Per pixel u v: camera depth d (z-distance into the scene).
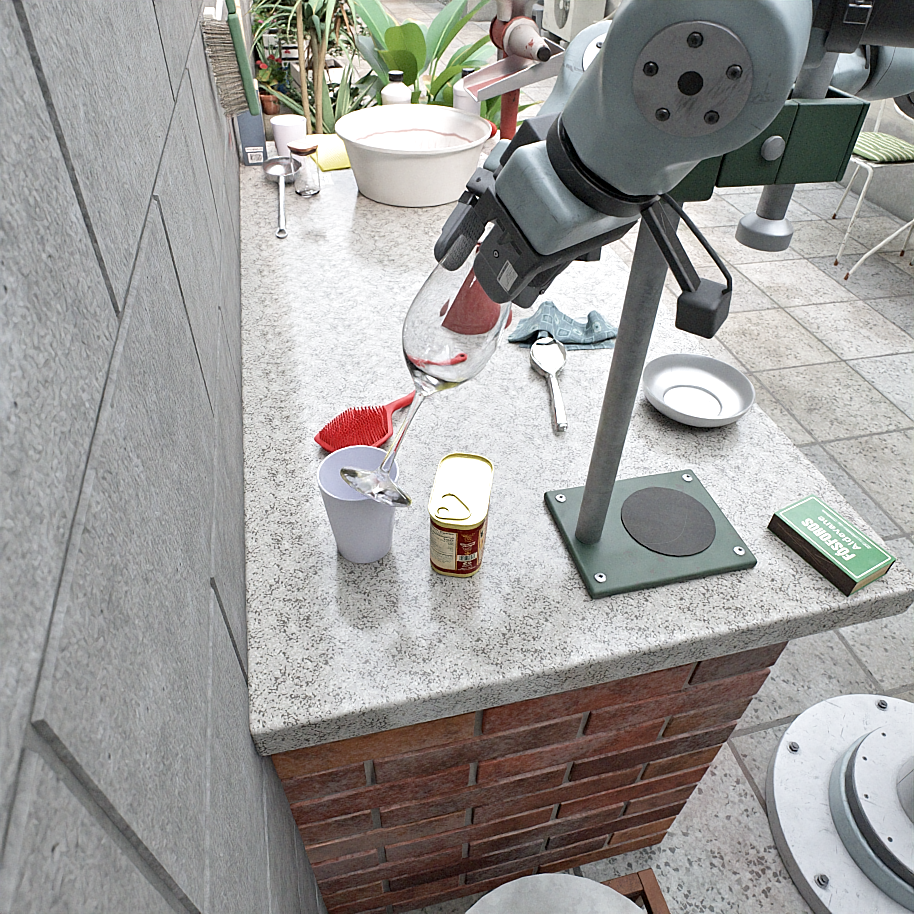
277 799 0.681
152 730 0.303
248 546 0.724
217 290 0.806
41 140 0.263
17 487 0.202
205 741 0.404
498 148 0.563
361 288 1.155
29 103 0.255
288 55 5.180
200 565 0.469
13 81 0.241
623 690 0.775
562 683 0.645
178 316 0.519
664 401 0.923
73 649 0.229
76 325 0.277
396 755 0.756
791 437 2.157
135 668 0.293
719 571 0.705
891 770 1.216
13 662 0.184
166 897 0.294
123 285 0.364
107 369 0.313
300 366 0.977
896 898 1.131
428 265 1.226
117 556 0.292
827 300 2.856
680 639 0.652
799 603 0.686
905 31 0.311
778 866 1.222
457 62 3.244
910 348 2.589
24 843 0.174
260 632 0.645
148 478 0.363
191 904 0.322
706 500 0.777
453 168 1.376
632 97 0.302
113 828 0.247
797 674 1.522
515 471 0.823
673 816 1.166
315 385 0.943
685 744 0.940
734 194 3.759
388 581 0.694
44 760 0.201
